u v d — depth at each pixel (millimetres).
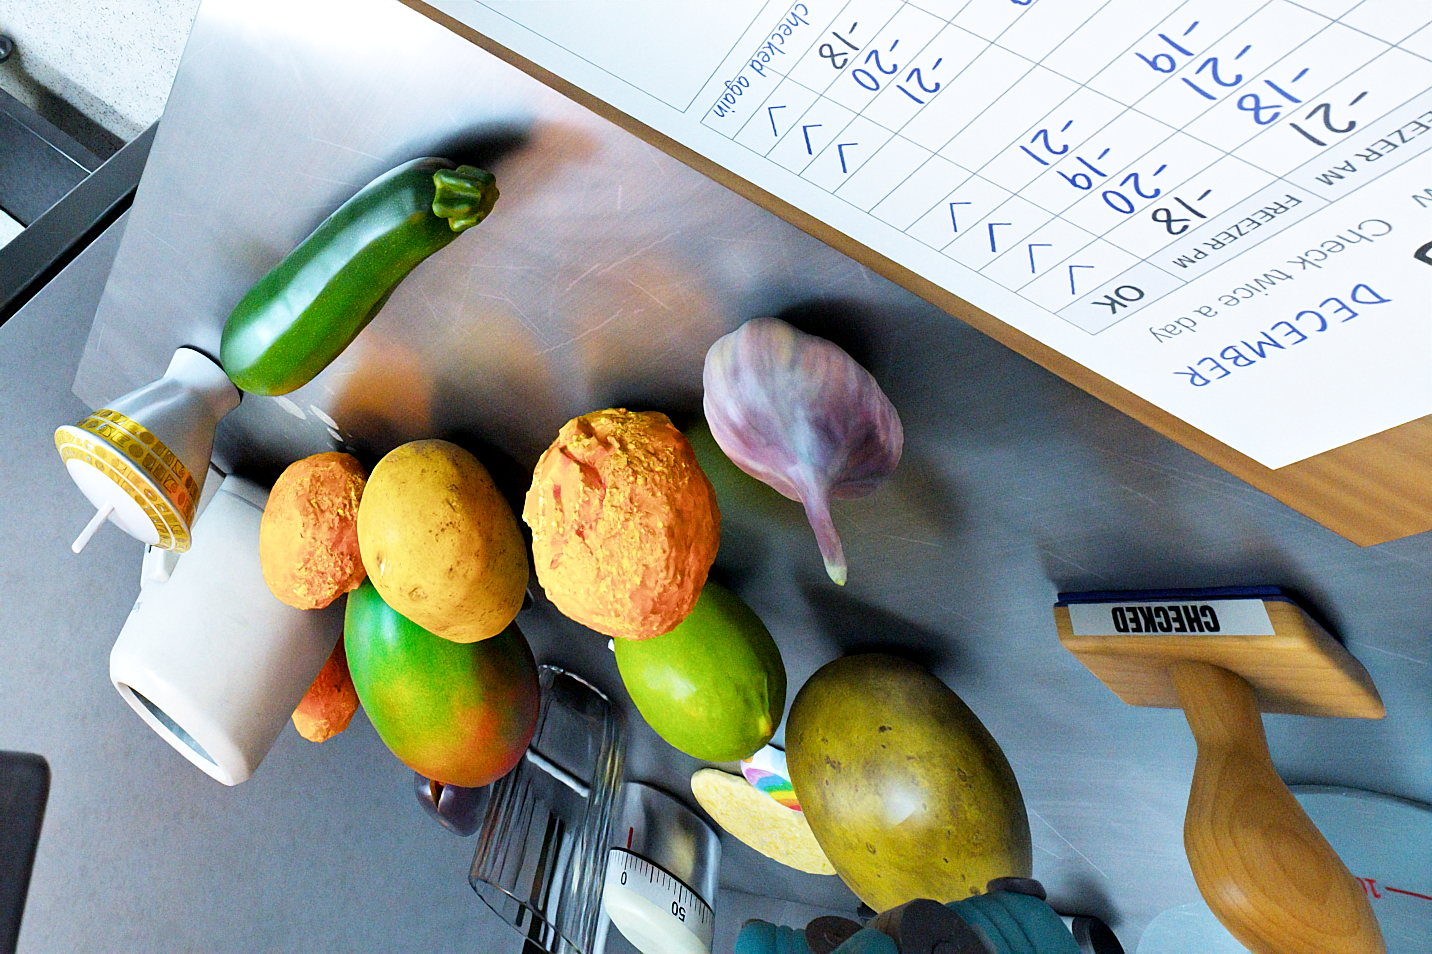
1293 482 188
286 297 308
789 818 388
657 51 214
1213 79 155
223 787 563
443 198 250
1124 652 221
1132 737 258
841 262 223
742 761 380
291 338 309
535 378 322
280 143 328
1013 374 214
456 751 372
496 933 568
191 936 509
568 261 278
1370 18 140
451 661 381
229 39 310
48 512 630
